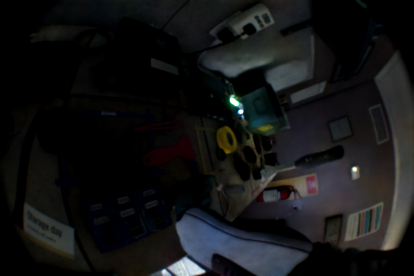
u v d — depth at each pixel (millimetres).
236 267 54
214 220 81
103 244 94
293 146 1217
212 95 288
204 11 203
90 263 70
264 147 676
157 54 185
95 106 143
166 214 181
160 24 213
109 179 142
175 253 175
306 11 159
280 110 450
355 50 103
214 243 68
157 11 171
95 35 133
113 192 141
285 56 403
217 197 299
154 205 167
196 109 286
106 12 109
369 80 472
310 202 1062
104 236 100
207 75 305
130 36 143
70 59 98
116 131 167
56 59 69
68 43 74
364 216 530
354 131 727
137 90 195
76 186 101
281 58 417
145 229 147
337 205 830
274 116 470
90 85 137
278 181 1322
